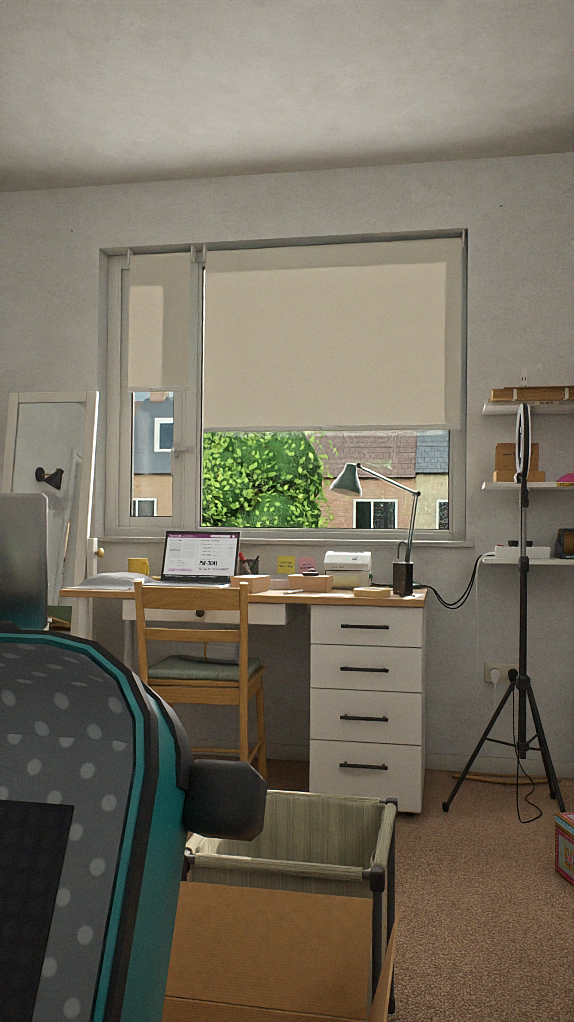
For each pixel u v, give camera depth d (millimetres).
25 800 401
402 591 2882
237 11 2397
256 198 3507
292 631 3443
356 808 1665
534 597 3265
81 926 371
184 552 3265
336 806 1678
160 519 3682
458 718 3311
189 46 2575
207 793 351
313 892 1357
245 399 3524
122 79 2770
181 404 3673
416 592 3004
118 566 3592
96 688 395
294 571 3445
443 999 1704
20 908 377
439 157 3330
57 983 361
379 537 3483
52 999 359
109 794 396
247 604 2712
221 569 3213
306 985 1219
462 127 3078
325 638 2798
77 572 3345
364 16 2414
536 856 2450
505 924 2028
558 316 3268
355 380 3437
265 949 1258
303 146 3246
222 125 3082
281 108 2952
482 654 3298
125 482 3716
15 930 373
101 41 2553
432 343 3382
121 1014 286
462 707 3309
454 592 3323
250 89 2825
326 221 3449
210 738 3501
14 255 3711
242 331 3534
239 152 3304
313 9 2384
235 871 1382
